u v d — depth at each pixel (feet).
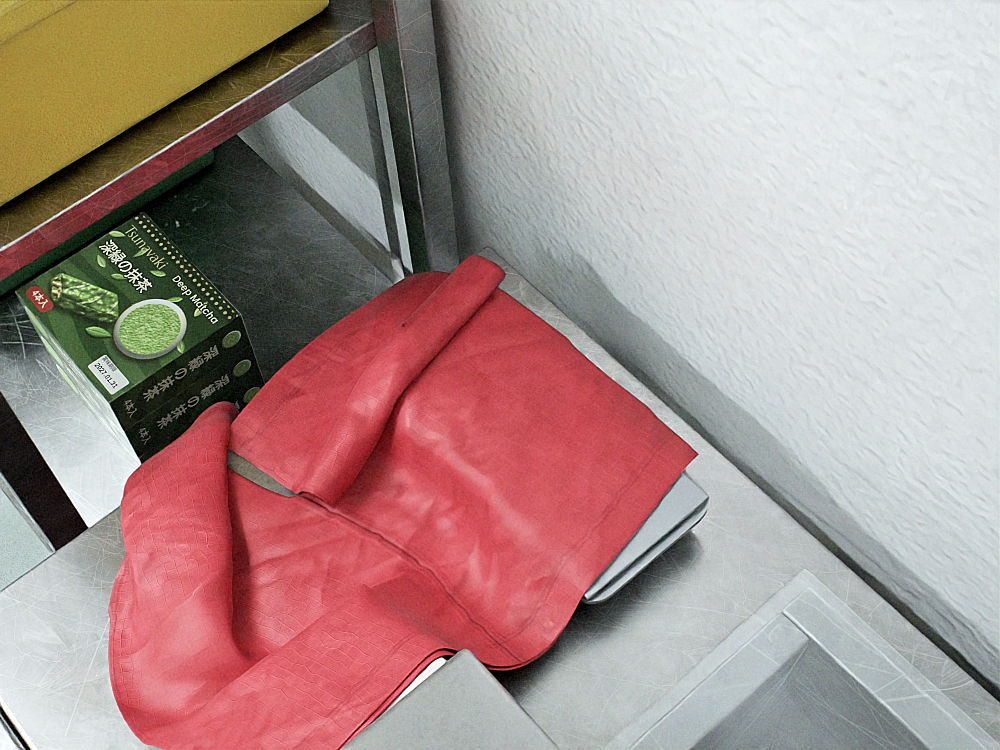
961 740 0.830
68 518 3.428
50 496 3.322
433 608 2.854
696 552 2.968
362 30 3.165
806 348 2.823
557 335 3.131
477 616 2.871
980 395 2.459
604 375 3.089
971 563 2.814
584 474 2.923
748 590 2.917
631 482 2.908
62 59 2.749
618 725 2.774
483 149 3.464
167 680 2.816
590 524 2.859
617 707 2.794
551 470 2.931
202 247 4.513
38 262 4.425
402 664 2.582
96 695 2.852
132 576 2.902
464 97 3.375
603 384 3.066
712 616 2.889
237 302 4.389
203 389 3.929
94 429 4.159
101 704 2.841
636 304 3.307
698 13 2.446
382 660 2.608
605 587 2.810
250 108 3.082
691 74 2.572
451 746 2.397
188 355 3.778
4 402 3.000
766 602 2.901
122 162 2.969
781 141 2.477
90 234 4.501
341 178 4.412
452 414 3.007
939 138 2.153
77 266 3.929
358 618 2.725
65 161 2.925
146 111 2.988
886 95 2.190
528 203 3.444
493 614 2.871
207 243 4.521
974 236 2.223
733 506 3.023
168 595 2.860
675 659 2.843
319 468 2.971
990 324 2.321
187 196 4.631
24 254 2.905
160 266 3.917
